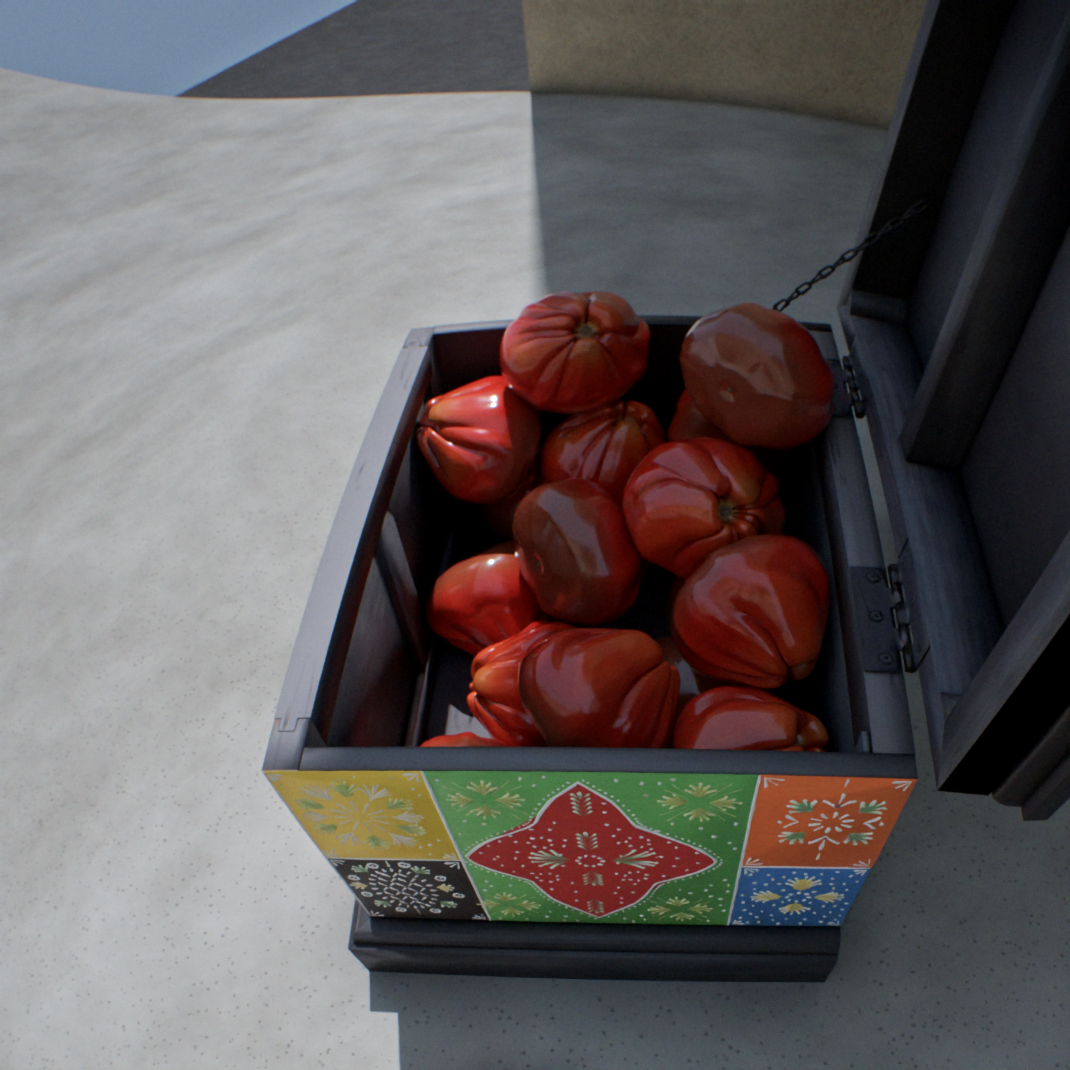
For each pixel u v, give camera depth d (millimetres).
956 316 343
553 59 1352
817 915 515
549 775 374
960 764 338
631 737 438
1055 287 298
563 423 538
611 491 536
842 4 1141
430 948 540
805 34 1198
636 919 526
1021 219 278
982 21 310
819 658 510
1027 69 292
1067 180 256
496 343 530
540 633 518
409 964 564
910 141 369
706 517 450
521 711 509
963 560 395
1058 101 230
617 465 528
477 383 520
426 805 400
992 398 378
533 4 1261
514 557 549
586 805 397
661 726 454
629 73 1352
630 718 436
